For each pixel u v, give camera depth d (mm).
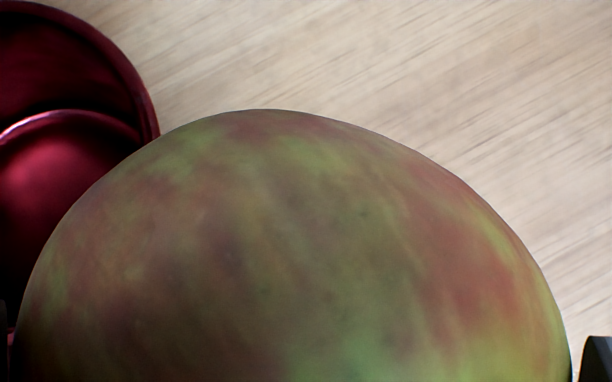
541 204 436
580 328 428
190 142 184
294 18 454
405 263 169
